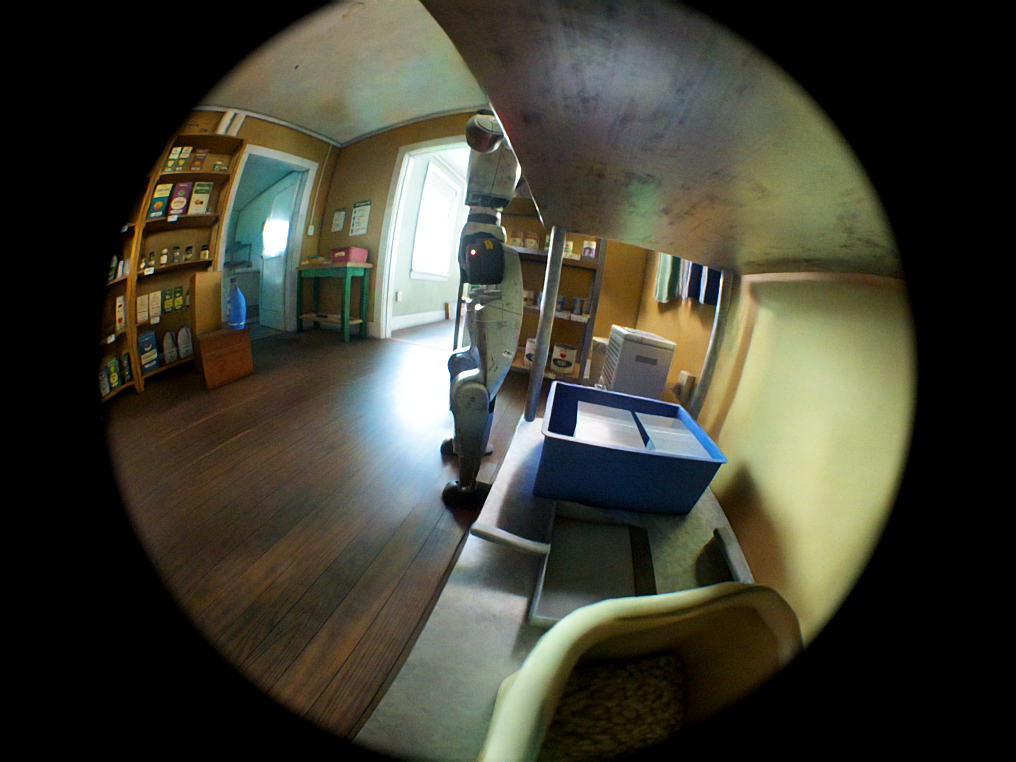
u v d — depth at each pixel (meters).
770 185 0.126
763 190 0.145
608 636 0.069
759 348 0.472
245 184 1.814
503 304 0.516
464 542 0.549
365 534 0.495
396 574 0.413
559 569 0.325
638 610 0.079
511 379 1.802
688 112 0.102
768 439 0.379
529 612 0.246
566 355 1.641
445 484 0.750
